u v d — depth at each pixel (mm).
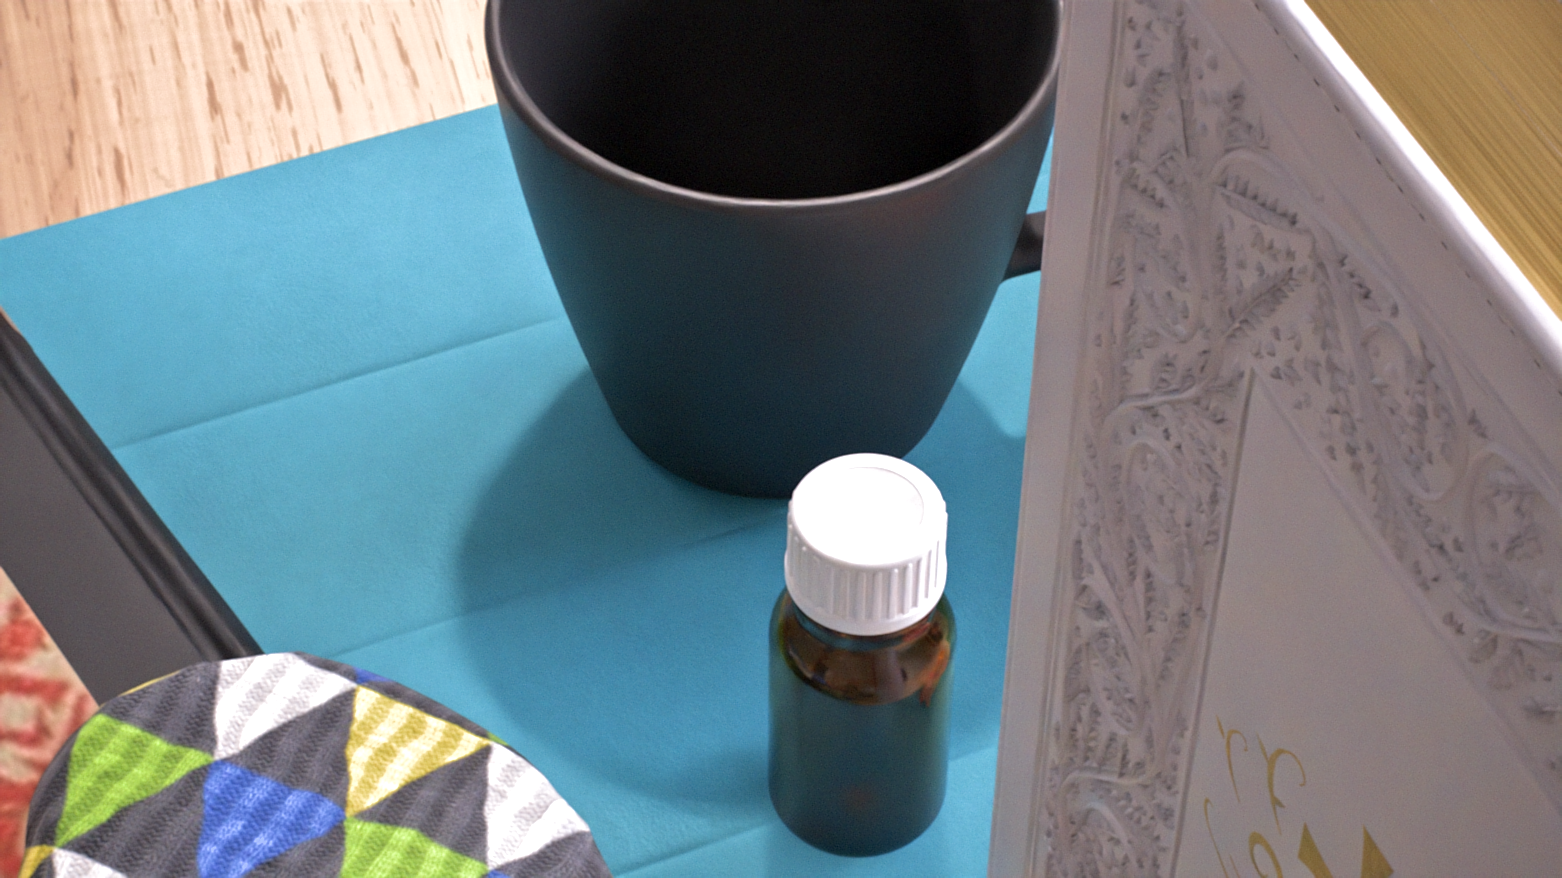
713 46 518
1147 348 301
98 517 466
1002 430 521
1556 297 240
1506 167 250
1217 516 296
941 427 521
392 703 439
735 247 450
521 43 483
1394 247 250
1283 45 258
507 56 465
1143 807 335
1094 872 354
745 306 460
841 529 426
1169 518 307
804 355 470
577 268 473
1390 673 271
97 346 531
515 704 483
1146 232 293
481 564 501
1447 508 254
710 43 517
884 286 461
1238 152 270
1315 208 260
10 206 554
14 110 570
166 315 536
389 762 431
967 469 515
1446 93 255
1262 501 285
